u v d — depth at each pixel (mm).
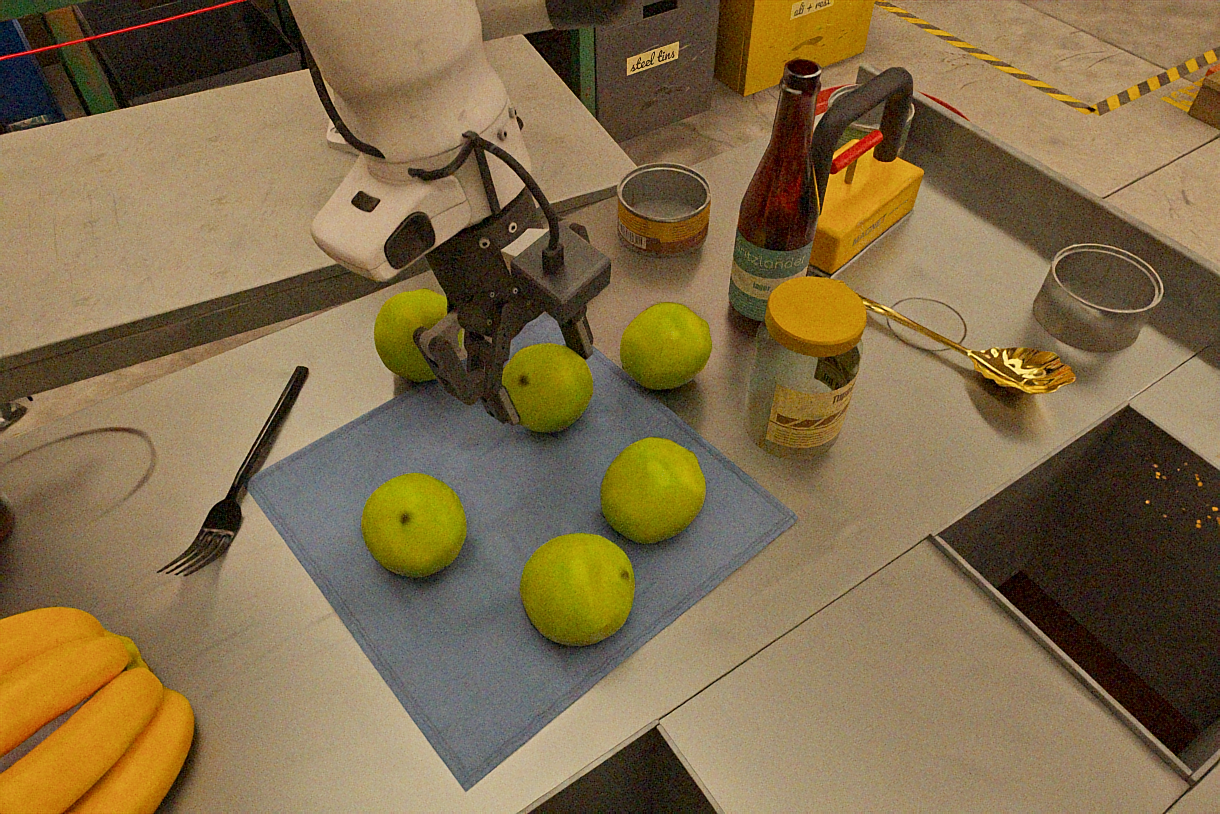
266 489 643
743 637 568
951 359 733
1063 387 713
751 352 738
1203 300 757
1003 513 685
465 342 604
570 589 518
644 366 670
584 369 646
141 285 847
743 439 676
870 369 725
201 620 575
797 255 682
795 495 642
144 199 937
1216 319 755
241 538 617
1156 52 2886
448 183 478
